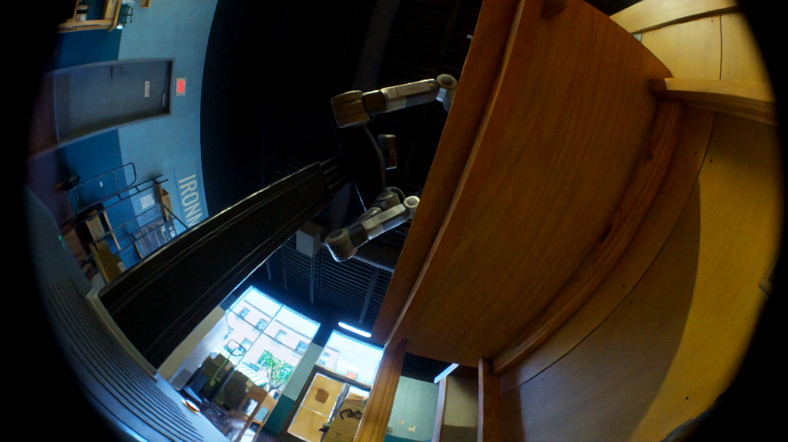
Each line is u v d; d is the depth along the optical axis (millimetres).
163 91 2053
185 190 3029
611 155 423
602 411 209
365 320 5894
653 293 266
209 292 300
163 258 231
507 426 457
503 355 714
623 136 396
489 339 734
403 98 584
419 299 588
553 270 572
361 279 5316
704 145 188
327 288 5818
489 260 600
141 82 1566
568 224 514
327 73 3690
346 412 1390
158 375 149
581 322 466
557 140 450
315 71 3712
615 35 309
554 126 441
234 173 4369
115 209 1497
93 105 839
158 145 2194
